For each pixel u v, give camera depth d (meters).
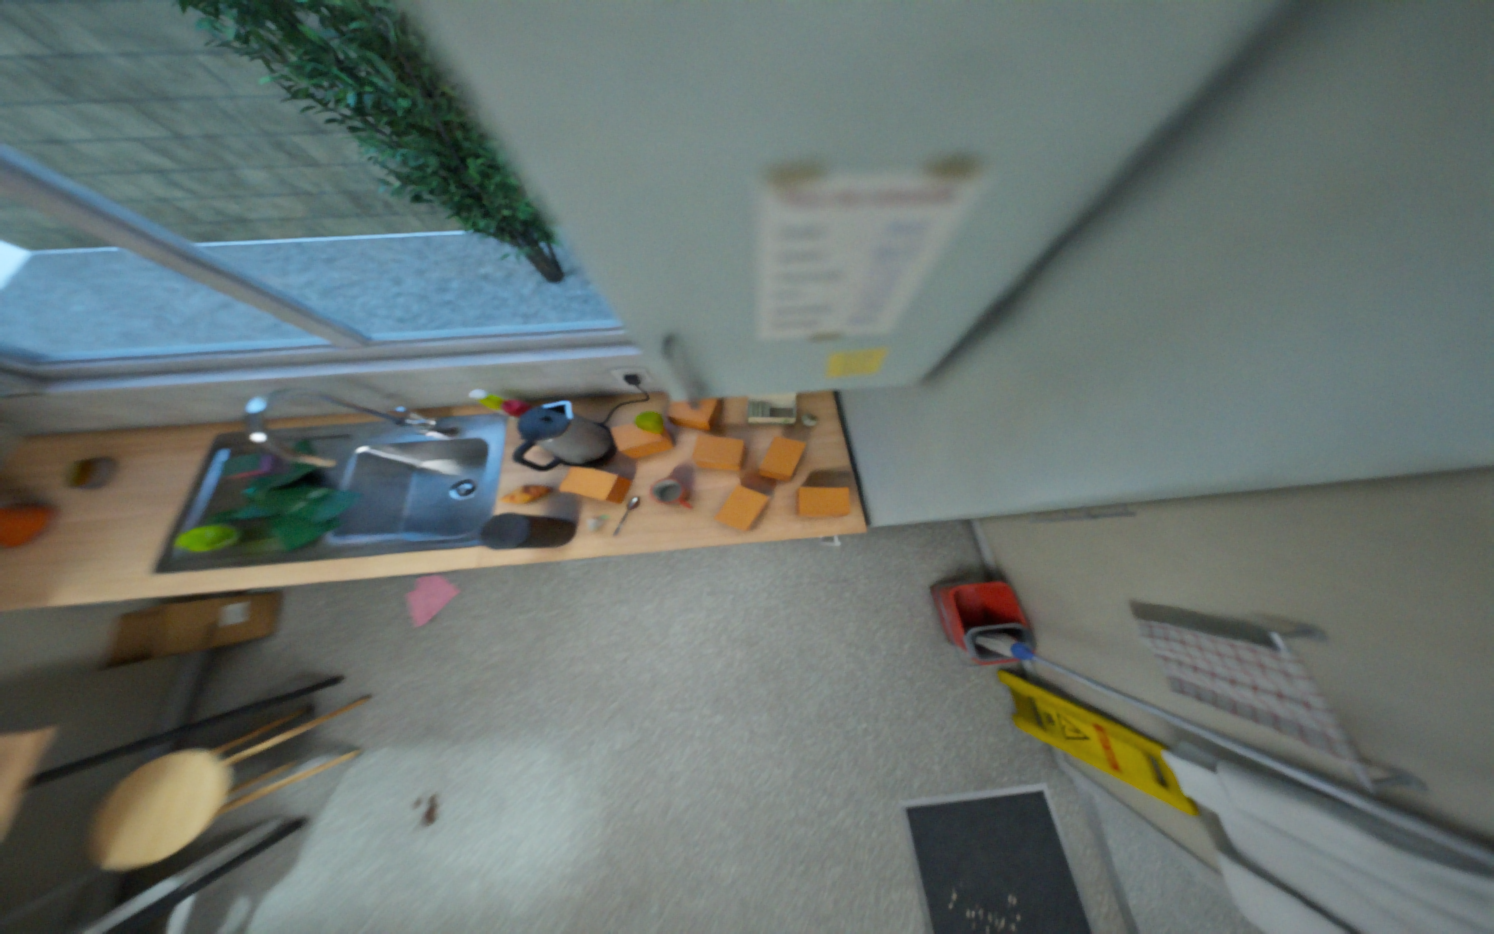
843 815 1.412
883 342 0.434
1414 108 0.148
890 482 0.790
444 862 1.344
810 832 1.392
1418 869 0.563
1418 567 0.600
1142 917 1.316
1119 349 0.277
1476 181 0.138
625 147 0.200
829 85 0.180
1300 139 0.178
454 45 0.155
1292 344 0.190
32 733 0.896
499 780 1.438
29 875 1.162
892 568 1.769
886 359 0.479
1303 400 0.189
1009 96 0.192
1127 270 0.263
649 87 0.175
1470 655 0.565
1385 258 0.160
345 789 1.420
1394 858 0.585
